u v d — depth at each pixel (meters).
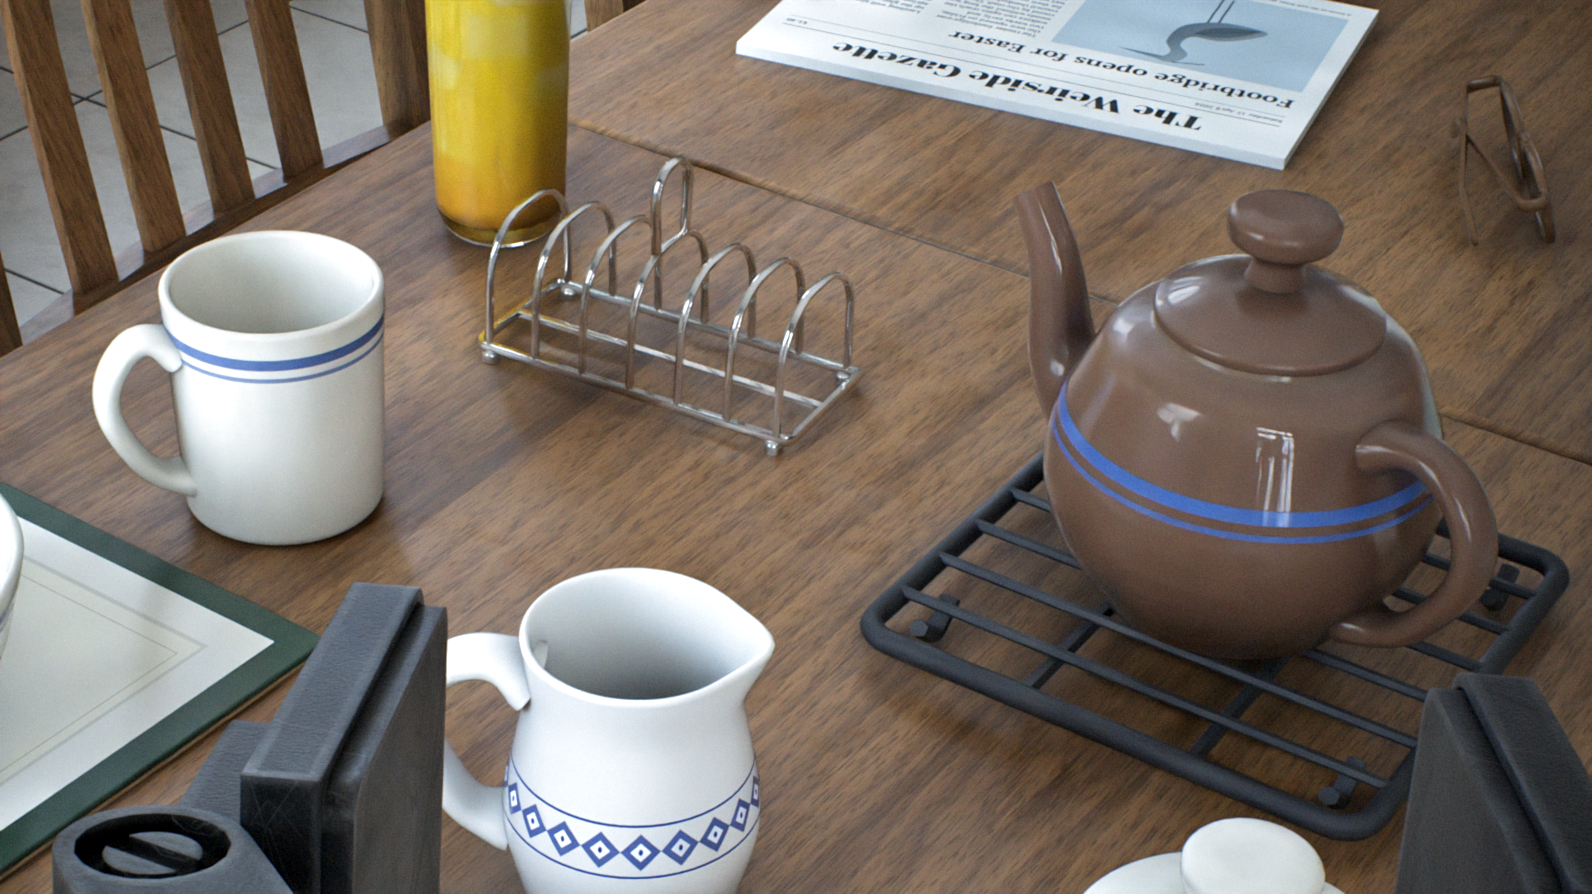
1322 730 0.983
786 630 1.026
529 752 0.851
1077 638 1.003
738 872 0.871
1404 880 0.207
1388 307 1.236
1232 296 0.940
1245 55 1.440
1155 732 0.980
